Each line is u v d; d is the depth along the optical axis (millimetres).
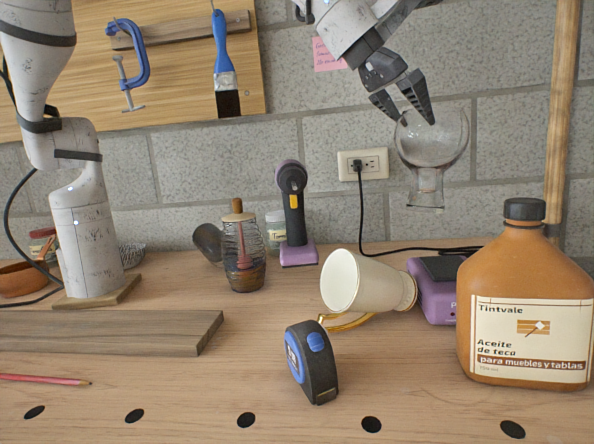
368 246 779
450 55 707
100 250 593
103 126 818
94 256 587
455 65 710
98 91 801
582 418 280
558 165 663
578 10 601
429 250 714
